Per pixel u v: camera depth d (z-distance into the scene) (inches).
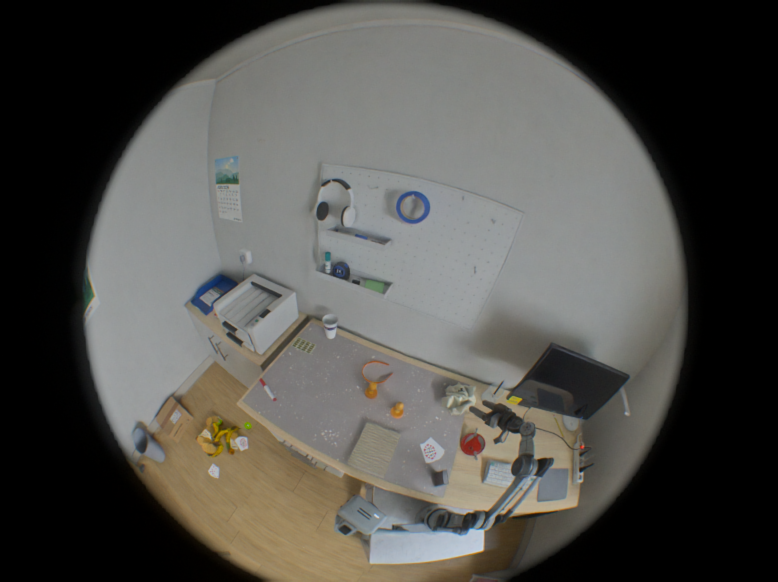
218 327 44.14
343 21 11.49
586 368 22.29
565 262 25.37
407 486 25.77
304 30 12.54
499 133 20.08
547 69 9.99
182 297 46.40
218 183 40.39
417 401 38.16
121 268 23.30
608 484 15.45
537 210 23.66
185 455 34.98
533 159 20.14
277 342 44.88
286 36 13.15
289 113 26.54
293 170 33.04
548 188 21.33
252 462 42.84
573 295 27.12
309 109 25.49
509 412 18.77
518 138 19.40
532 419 35.98
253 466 42.02
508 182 23.39
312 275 45.22
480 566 22.14
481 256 29.63
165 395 42.12
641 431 15.18
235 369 52.33
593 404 24.26
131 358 29.03
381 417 34.86
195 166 34.93
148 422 32.47
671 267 12.60
